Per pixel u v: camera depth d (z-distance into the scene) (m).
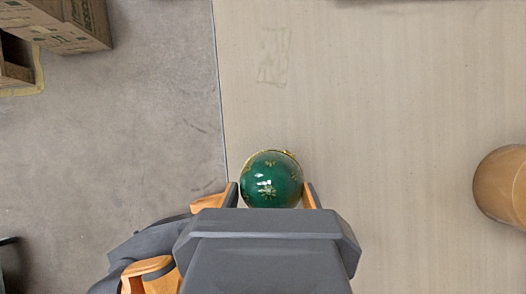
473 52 0.270
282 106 0.277
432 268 0.288
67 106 1.132
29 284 1.196
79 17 0.921
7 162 1.155
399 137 0.278
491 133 0.276
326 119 0.278
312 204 0.160
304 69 0.274
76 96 1.128
